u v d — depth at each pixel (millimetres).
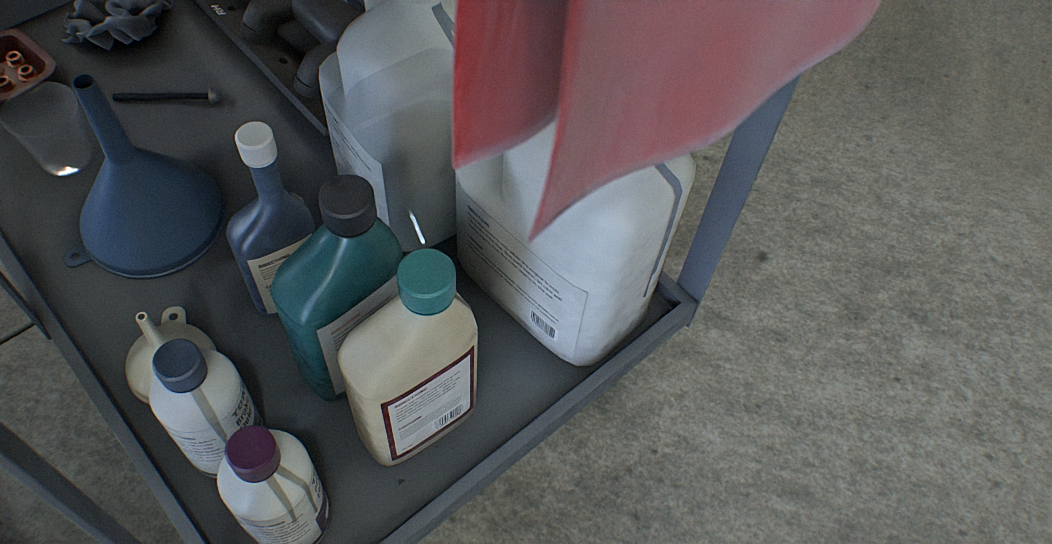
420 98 710
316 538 719
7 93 959
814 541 916
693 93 270
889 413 996
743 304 1066
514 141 290
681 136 286
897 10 1354
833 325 1054
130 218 832
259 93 1001
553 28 269
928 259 1110
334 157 913
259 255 758
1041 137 1226
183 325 819
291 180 937
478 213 767
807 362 1027
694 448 966
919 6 1361
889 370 1025
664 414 986
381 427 694
